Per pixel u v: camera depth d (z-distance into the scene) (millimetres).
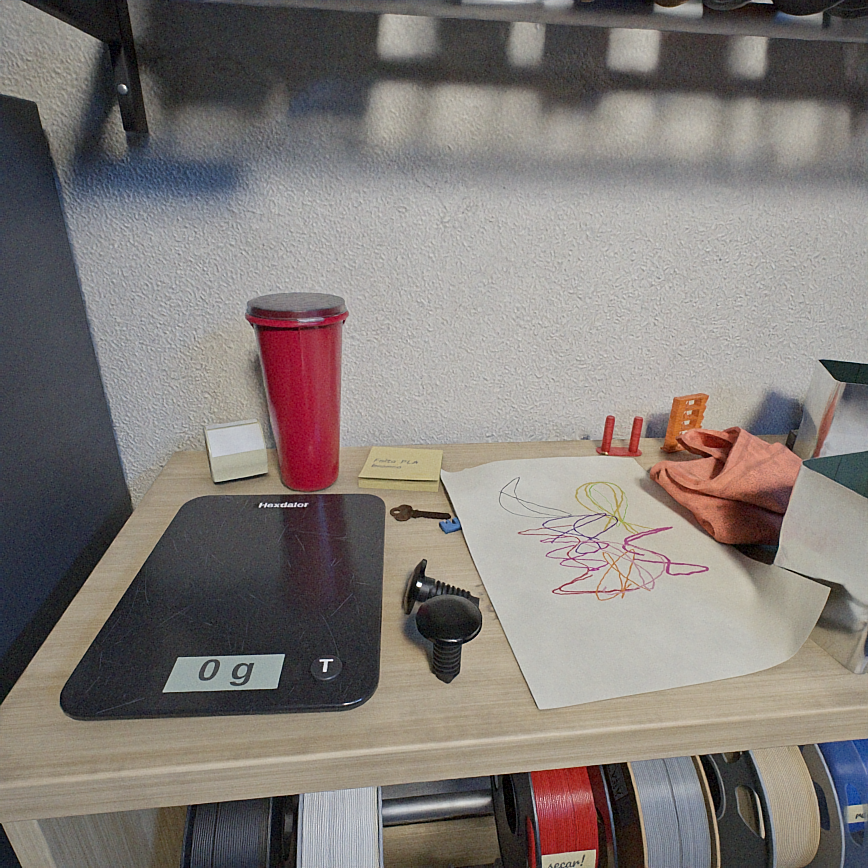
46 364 465
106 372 586
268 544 424
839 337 668
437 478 536
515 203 564
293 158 525
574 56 517
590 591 410
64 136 497
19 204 434
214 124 506
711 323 642
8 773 278
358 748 295
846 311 655
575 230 582
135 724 304
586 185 565
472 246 576
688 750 323
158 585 379
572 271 599
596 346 637
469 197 557
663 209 583
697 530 487
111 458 577
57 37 468
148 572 391
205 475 554
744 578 426
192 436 626
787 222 604
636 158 560
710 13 446
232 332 584
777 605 384
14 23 461
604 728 309
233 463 521
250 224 544
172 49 480
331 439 511
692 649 362
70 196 516
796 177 586
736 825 524
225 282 563
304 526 447
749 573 429
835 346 673
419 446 625
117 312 563
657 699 327
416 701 322
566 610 392
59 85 482
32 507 441
